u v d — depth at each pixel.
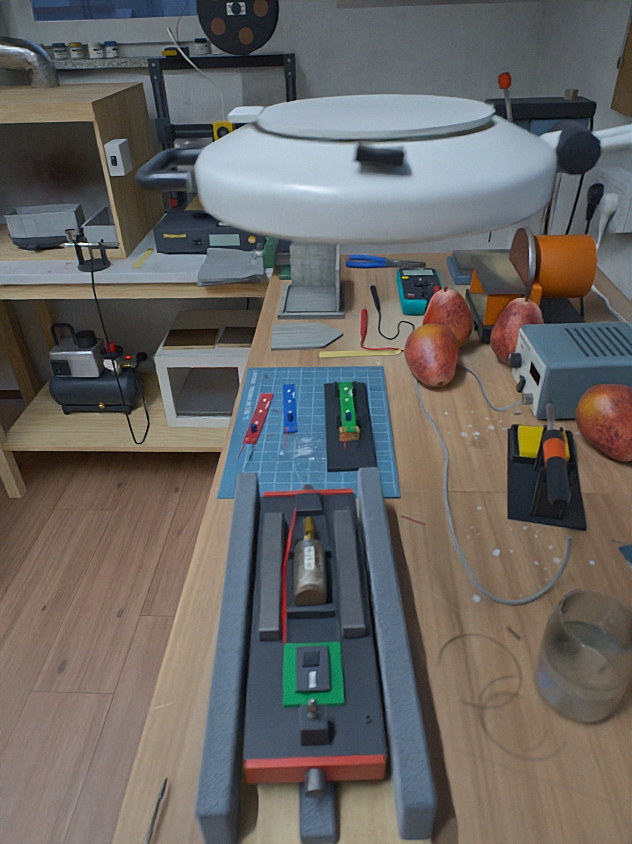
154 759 0.458
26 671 1.415
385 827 0.405
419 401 0.853
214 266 1.455
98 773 1.221
